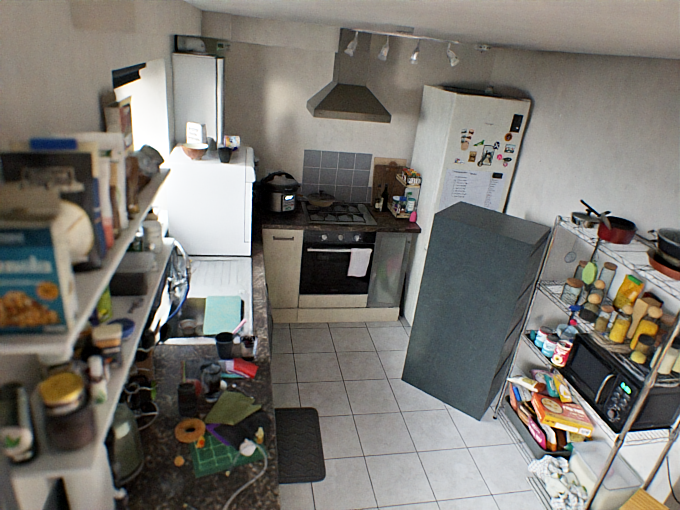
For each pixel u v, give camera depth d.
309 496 2.429
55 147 0.930
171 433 1.597
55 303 0.774
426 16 1.636
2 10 0.905
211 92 3.065
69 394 0.883
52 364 0.960
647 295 2.241
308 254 3.685
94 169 0.982
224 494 1.405
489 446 2.879
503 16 1.321
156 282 1.600
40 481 1.123
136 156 1.452
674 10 0.828
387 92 3.845
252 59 3.547
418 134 3.886
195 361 1.936
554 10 1.052
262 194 3.650
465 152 3.388
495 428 3.028
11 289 0.747
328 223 3.643
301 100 3.746
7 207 0.742
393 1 1.280
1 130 0.919
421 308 3.100
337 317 3.981
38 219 0.761
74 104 1.311
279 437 2.760
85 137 1.134
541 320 3.220
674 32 1.157
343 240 3.689
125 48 1.836
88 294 0.927
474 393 3.033
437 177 3.482
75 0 1.257
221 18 3.129
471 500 2.506
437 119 3.500
